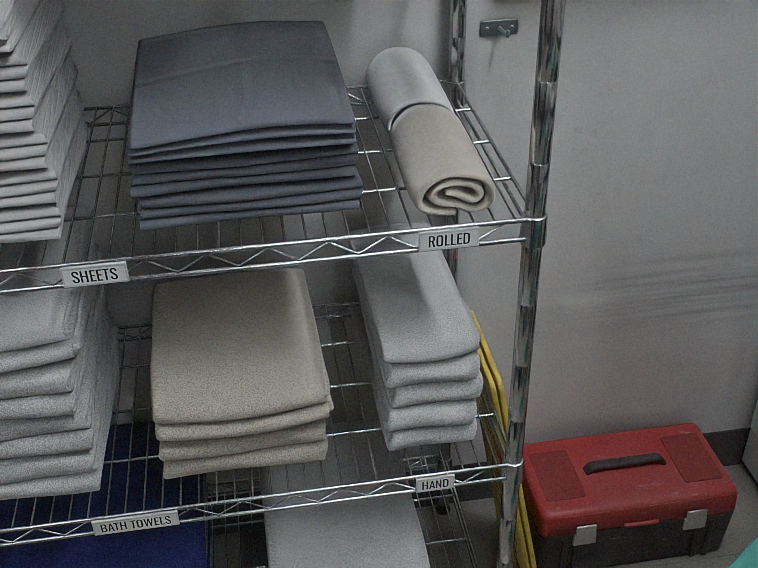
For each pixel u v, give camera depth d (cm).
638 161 164.3
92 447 128.5
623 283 179.0
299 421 129.7
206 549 165.2
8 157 103.5
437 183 110.9
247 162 108.0
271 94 108.8
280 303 144.4
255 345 135.4
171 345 136.5
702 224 174.2
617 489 182.7
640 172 165.6
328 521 158.7
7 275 124.9
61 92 118.0
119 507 153.5
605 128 159.5
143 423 170.2
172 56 121.3
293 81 111.6
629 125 160.0
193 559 144.9
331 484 165.9
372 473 167.7
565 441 193.8
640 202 169.2
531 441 199.1
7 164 103.9
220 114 106.3
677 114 160.2
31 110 101.5
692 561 190.2
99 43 138.0
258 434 131.8
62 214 109.9
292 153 108.9
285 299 145.1
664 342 189.2
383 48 145.4
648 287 180.6
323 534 156.1
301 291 146.7
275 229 160.3
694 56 154.6
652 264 177.6
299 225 160.6
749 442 206.2
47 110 109.2
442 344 127.7
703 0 149.4
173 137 104.2
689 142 163.8
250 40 122.4
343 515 159.7
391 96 131.4
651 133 161.5
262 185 111.3
